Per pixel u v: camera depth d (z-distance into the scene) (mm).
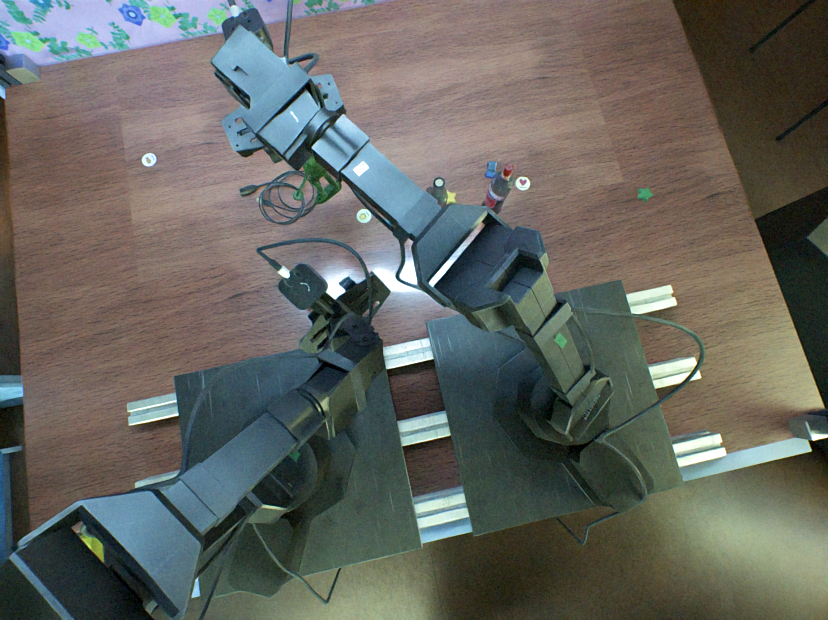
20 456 1427
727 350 721
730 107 1655
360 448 648
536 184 769
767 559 1377
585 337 401
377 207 363
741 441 695
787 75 1679
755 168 1611
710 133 789
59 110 795
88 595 215
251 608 1350
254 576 567
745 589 1362
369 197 355
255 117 338
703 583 1365
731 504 1406
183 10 763
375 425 653
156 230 753
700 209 764
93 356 717
